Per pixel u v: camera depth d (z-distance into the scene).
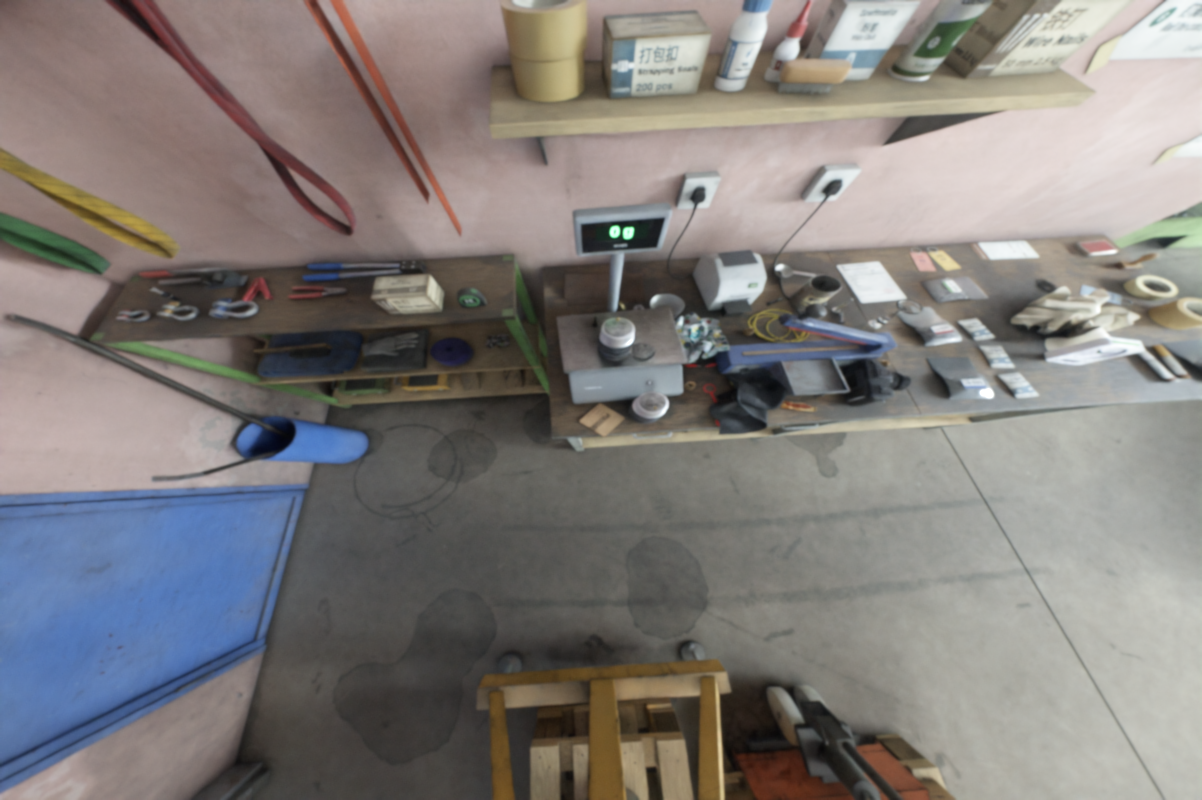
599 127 0.456
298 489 1.520
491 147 0.649
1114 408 1.643
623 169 0.714
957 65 0.478
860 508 1.464
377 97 0.554
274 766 1.139
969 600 1.308
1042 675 1.204
